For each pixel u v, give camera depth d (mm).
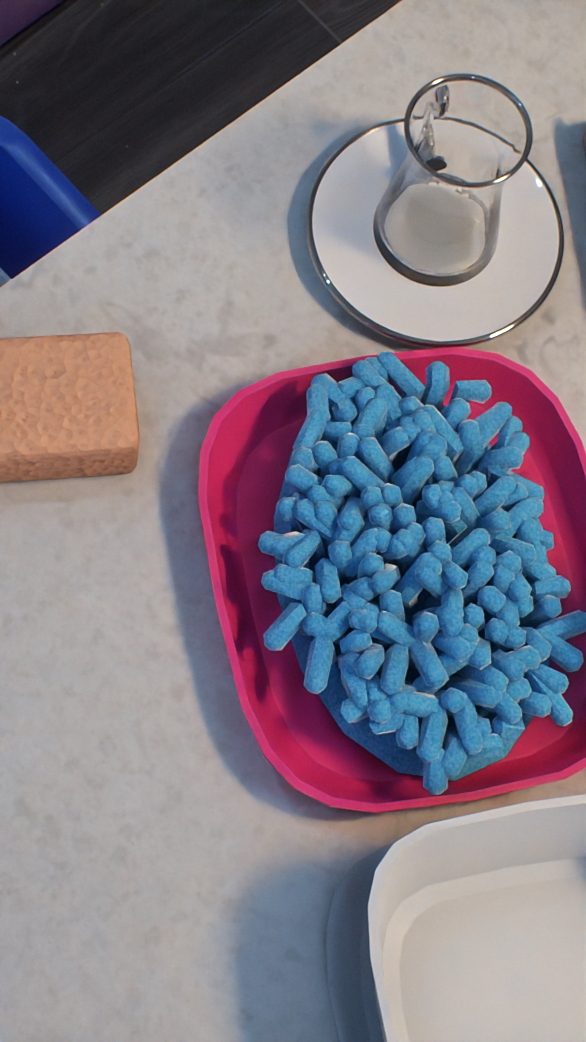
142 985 824
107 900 834
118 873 838
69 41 2051
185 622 878
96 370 880
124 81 2042
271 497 898
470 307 935
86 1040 814
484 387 893
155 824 847
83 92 2033
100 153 2012
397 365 892
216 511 886
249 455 904
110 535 888
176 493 897
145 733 859
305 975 832
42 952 824
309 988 830
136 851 842
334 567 858
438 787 830
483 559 855
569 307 948
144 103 2036
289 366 924
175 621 877
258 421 907
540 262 945
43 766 850
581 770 873
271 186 954
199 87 2048
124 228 939
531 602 860
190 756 858
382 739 854
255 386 899
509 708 839
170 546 889
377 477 872
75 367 880
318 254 933
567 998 833
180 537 891
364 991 829
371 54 984
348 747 863
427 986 829
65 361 880
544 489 912
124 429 872
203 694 868
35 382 876
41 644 868
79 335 887
